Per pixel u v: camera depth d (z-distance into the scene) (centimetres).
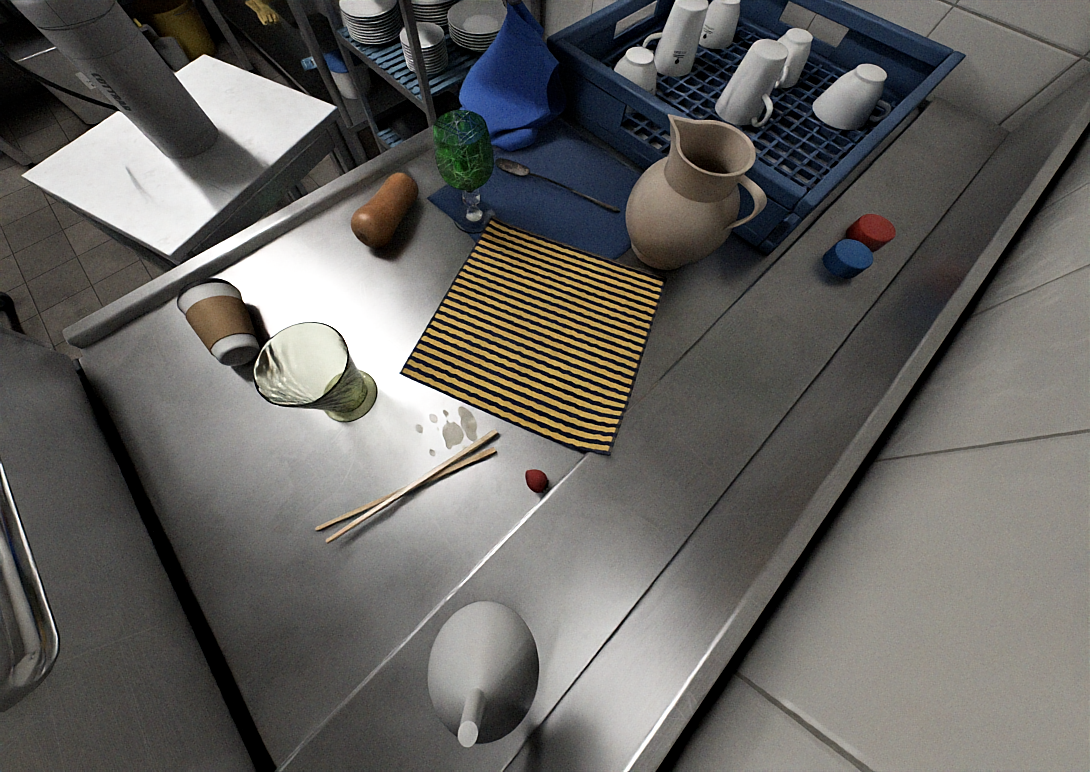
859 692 17.6
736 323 48.9
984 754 13.0
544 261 54.5
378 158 60.6
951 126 65.8
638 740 21.8
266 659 35.4
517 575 36.9
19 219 167.9
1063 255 31.5
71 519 33.4
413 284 52.8
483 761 31.4
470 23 127.6
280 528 39.9
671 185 43.3
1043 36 58.8
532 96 61.5
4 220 167.6
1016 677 13.8
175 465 42.4
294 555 38.9
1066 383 21.8
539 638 34.9
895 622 18.8
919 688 15.9
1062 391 21.6
